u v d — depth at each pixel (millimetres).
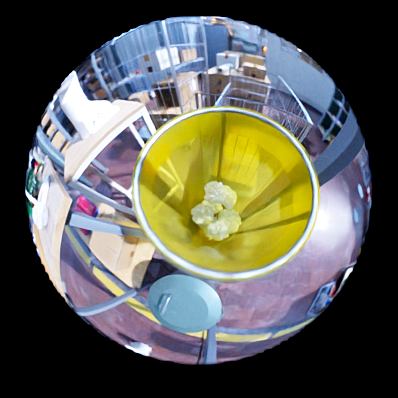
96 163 1121
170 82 713
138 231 497
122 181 1196
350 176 873
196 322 308
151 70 508
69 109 176
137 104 342
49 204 141
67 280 637
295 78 1224
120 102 407
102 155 1467
